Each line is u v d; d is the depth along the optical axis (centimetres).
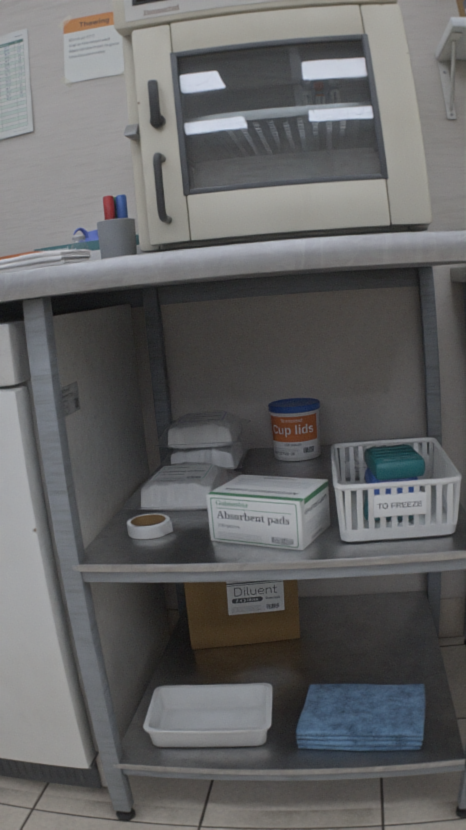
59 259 84.5
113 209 118.9
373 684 109.8
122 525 108.3
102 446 123.3
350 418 148.0
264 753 100.0
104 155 145.3
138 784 112.9
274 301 145.8
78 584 94.1
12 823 101.4
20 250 152.6
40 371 88.8
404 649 126.6
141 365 153.3
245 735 101.2
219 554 93.0
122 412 136.1
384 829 94.0
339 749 97.9
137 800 108.2
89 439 117.0
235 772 96.7
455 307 139.6
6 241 152.7
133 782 113.5
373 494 89.4
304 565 88.1
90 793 110.5
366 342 144.3
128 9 89.8
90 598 96.3
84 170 146.6
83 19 139.2
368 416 147.3
